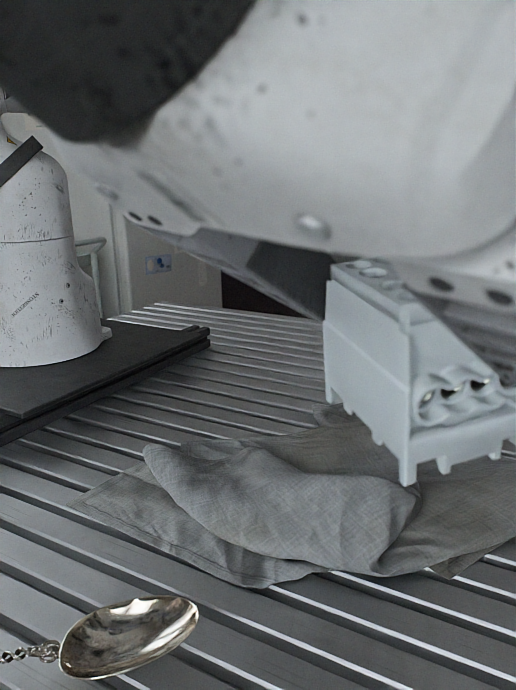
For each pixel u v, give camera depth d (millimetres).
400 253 88
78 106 84
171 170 100
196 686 298
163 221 158
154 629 325
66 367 663
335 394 214
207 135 82
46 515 446
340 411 618
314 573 388
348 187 78
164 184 108
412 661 310
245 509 420
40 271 657
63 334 682
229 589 365
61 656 305
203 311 1051
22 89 84
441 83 73
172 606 329
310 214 88
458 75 74
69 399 629
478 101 73
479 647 318
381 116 74
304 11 77
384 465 475
